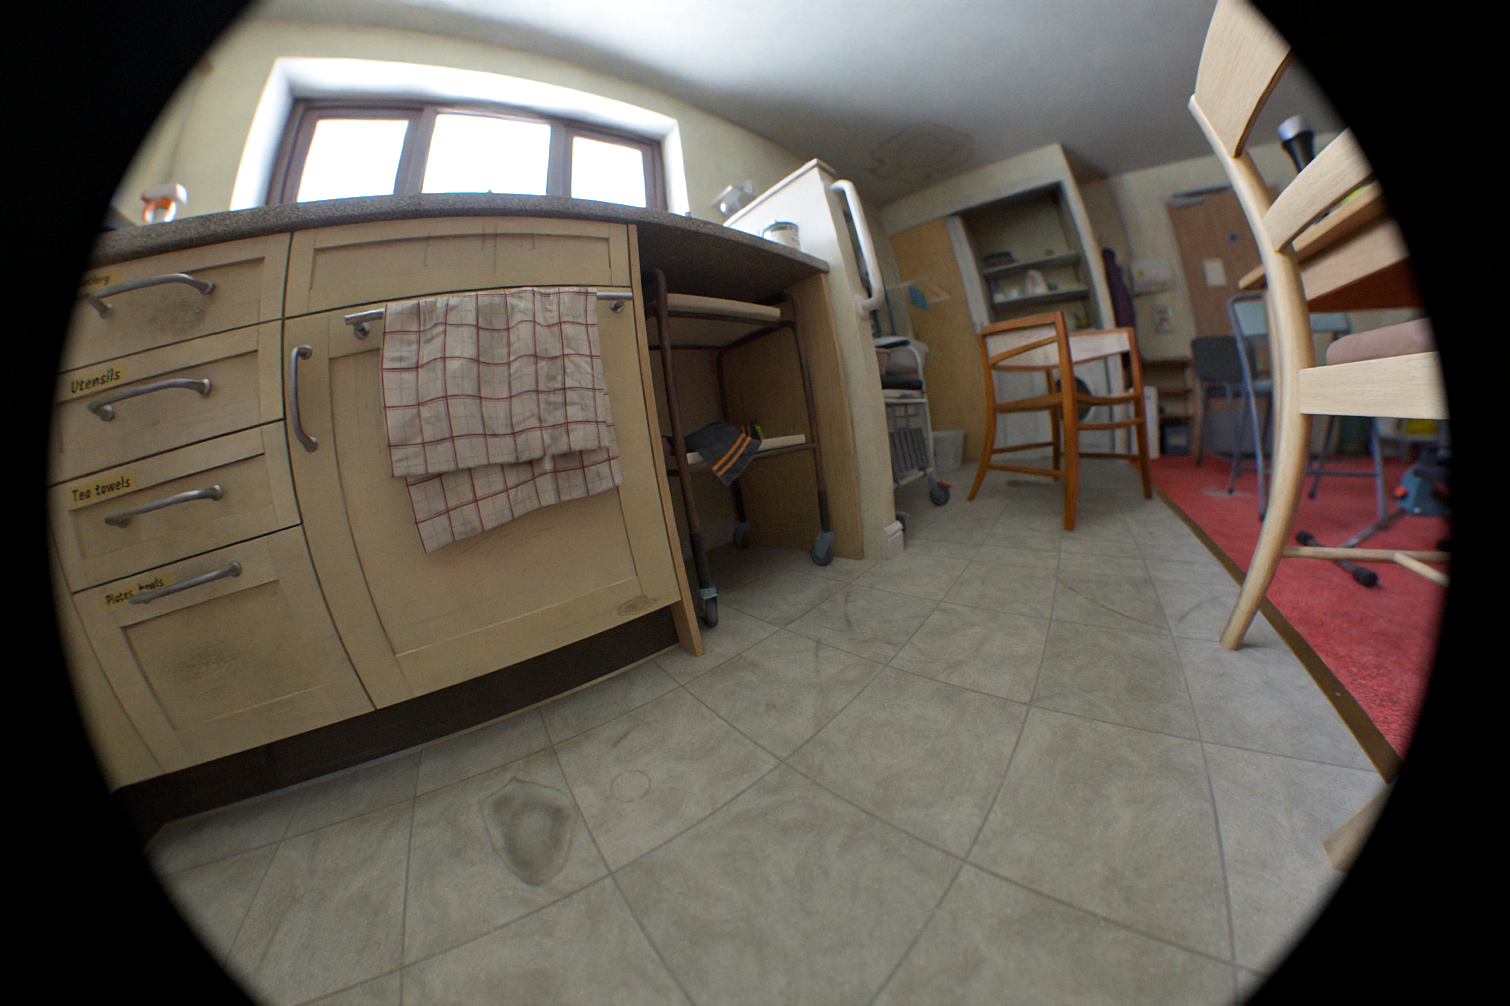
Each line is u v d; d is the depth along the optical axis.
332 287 0.217
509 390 0.388
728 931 0.163
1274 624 0.179
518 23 0.446
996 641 0.498
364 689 0.267
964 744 0.324
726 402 1.197
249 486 0.172
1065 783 0.210
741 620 0.781
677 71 0.910
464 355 0.326
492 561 0.422
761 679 0.559
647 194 1.246
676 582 0.620
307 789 0.183
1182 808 0.109
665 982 0.116
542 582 0.473
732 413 1.297
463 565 0.393
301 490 0.224
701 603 0.741
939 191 1.911
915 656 0.532
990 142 1.302
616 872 0.221
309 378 0.218
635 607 0.566
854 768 0.340
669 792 0.336
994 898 0.138
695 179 1.217
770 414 1.153
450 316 0.309
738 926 0.168
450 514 0.359
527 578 0.458
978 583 0.713
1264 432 0.701
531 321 0.380
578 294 0.425
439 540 0.350
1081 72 0.558
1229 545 0.406
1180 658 0.260
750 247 0.691
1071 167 1.277
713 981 0.119
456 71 0.458
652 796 0.329
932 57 0.778
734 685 0.552
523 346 0.375
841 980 0.111
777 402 1.117
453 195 0.293
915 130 1.345
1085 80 0.590
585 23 0.547
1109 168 1.126
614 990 0.104
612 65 0.793
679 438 0.676
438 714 0.377
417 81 0.411
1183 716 0.188
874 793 0.297
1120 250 1.419
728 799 0.322
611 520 0.548
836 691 0.495
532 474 0.432
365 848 0.153
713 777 0.359
